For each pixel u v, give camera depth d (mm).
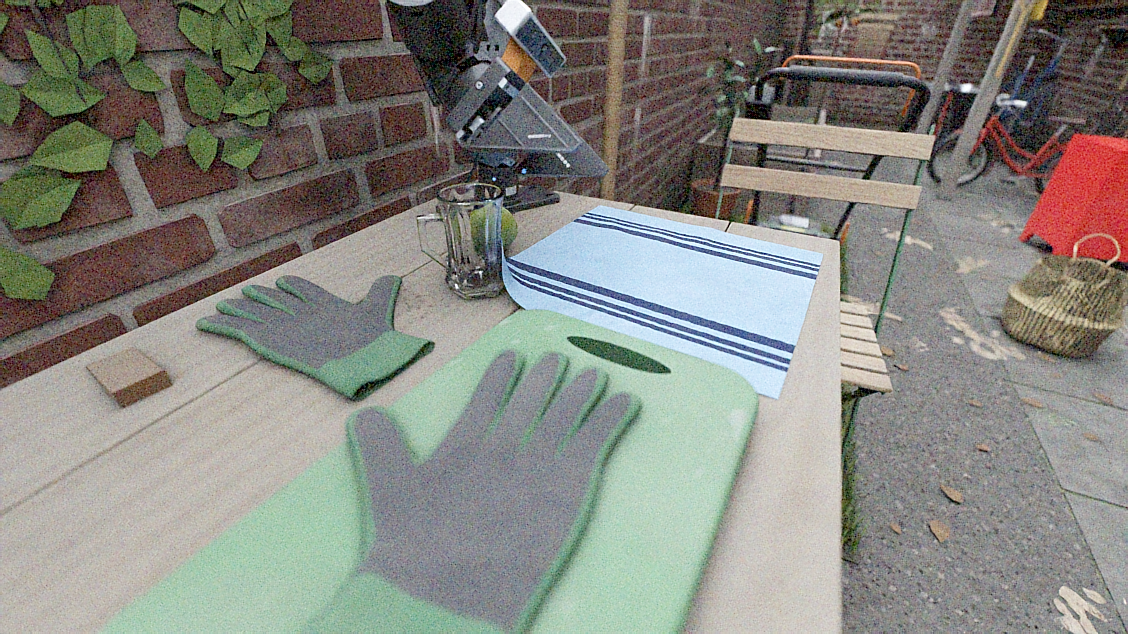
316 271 547
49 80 403
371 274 543
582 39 1283
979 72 5262
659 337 443
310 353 392
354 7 654
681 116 2456
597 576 224
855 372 875
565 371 355
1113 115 3502
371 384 380
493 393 309
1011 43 2783
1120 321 1631
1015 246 2629
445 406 320
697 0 2181
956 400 1517
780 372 402
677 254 600
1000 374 1632
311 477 268
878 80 1064
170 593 211
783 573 255
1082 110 4102
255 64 551
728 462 284
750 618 235
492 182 699
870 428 1405
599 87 1451
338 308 459
